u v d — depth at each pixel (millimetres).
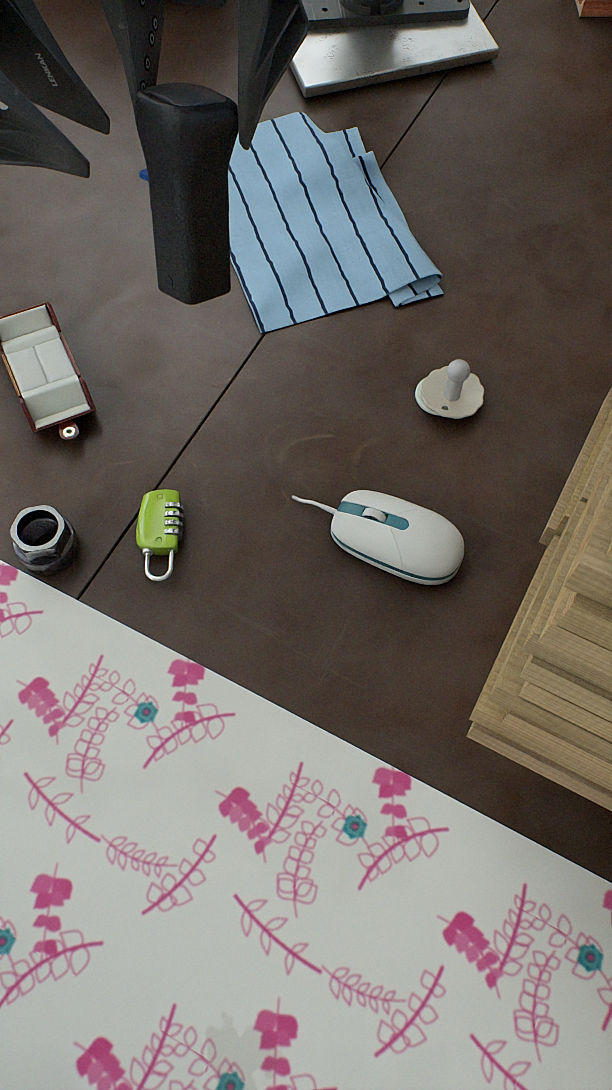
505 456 695
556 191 828
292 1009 518
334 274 772
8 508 667
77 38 915
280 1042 511
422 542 623
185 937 535
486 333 751
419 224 807
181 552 652
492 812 572
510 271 783
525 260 789
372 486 681
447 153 849
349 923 539
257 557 652
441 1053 510
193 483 679
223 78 892
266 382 724
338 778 579
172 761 582
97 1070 504
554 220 811
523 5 952
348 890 548
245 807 569
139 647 617
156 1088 500
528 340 748
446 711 601
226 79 892
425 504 674
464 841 562
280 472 685
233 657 616
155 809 568
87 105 538
